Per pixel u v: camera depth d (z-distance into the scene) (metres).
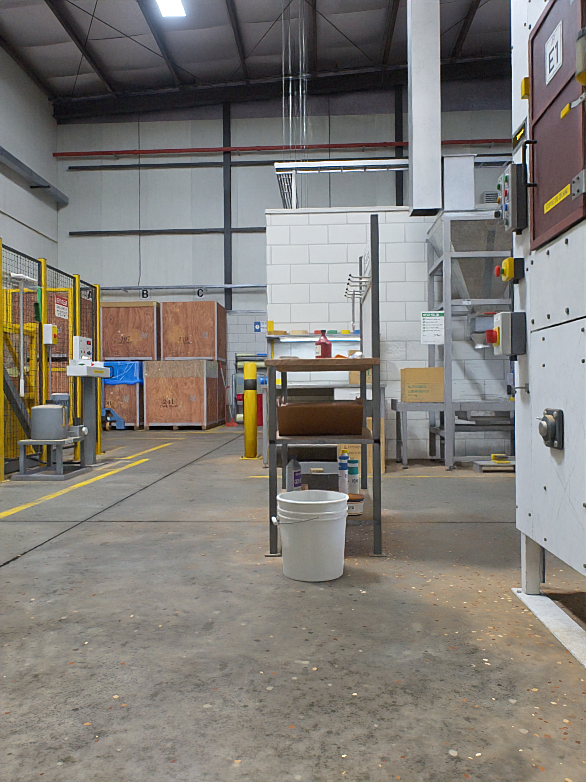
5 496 4.433
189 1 11.362
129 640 1.838
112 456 7.147
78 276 6.796
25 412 5.998
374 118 14.386
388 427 6.620
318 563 2.383
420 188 5.876
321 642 1.811
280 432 2.975
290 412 2.904
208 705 1.453
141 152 14.452
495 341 2.187
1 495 4.478
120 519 3.593
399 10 12.213
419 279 6.604
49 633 1.897
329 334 6.386
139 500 4.219
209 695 1.501
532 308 2.083
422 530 3.243
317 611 2.066
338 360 2.751
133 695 1.504
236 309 14.561
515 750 1.261
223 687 1.541
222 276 14.580
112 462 6.532
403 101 14.349
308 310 6.668
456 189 5.852
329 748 1.274
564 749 1.263
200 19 11.961
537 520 2.053
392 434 6.618
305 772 1.195
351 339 6.438
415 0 5.880
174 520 3.551
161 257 14.661
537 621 1.959
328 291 6.658
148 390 11.985
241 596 2.224
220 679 1.584
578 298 1.709
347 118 14.421
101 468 6.016
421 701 1.463
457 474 5.371
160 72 13.836
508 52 13.206
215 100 14.376
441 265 5.954
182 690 1.527
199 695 1.501
